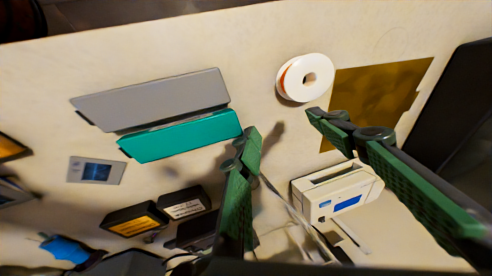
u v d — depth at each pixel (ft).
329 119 0.338
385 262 0.998
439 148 0.940
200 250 0.826
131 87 0.383
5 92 0.366
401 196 0.172
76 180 0.539
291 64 0.515
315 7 0.453
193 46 0.421
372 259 1.025
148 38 0.385
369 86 0.692
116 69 0.401
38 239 0.649
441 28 0.628
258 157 0.407
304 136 0.763
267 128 0.664
